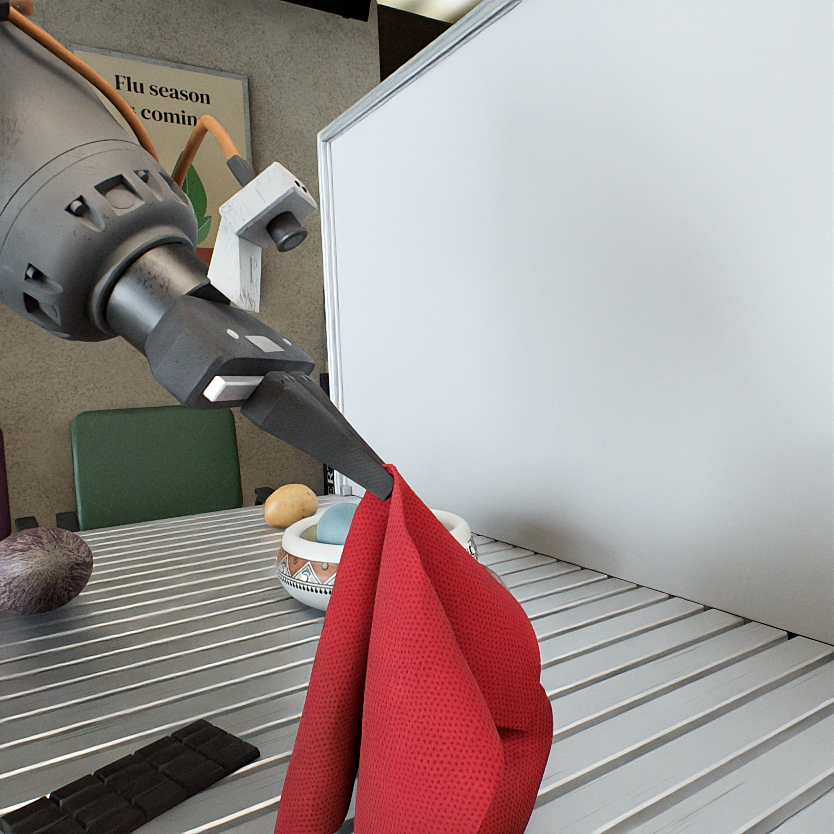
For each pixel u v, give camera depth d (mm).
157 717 476
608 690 488
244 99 2053
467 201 918
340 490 1298
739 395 600
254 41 2074
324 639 312
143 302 306
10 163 288
